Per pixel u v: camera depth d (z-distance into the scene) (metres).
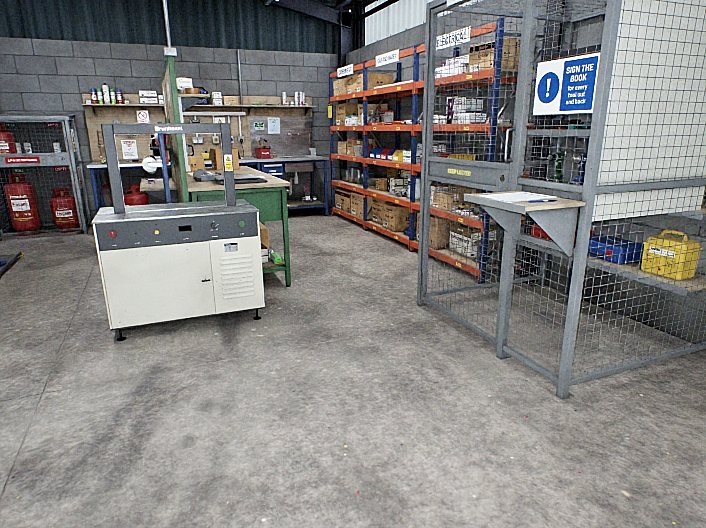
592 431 2.140
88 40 6.448
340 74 6.486
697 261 2.795
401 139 6.149
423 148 3.325
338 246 5.518
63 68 6.233
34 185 6.448
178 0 6.730
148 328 3.292
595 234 3.566
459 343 3.021
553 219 2.116
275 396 2.443
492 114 3.471
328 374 2.656
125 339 3.119
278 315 3.500
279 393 2.470
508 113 4.274
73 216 6.386
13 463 1.970
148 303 3.080
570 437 2.100
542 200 2.116
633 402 2.361
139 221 2.934
